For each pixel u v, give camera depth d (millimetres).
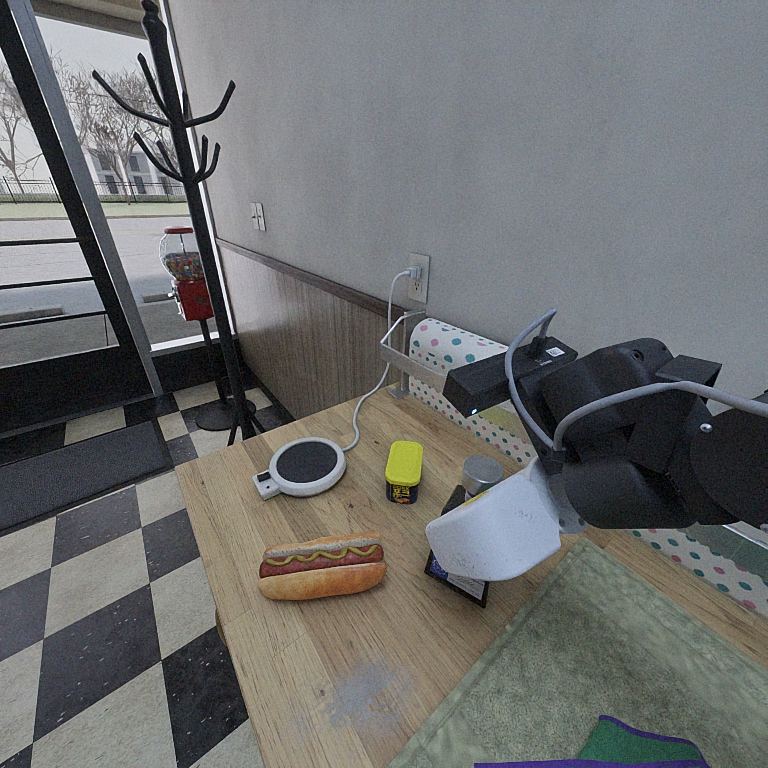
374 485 552
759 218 384
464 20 582
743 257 402
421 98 696
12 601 1221
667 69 408
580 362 211
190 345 2459
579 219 529
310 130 1049
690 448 159
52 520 1522
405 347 755
